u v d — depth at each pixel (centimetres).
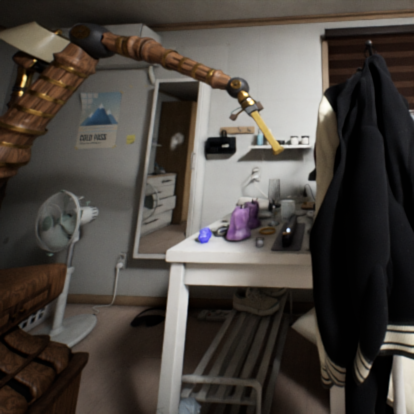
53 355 67.1
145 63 162.2
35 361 64.2
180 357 64.8
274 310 99.9
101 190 154.1
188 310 132.9
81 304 139.6
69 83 68.0
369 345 32.5
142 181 153.1
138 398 84.6
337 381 37.1
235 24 169.6
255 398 65.1
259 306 99.6
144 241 133.3
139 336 114.0
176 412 62.6
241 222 75.5
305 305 130.3
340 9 157.1
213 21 168.1
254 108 78.2
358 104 49.6
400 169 44.6
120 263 141.4
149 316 127.4
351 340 37.7
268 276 65.6
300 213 105.4
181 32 173.4
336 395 57.8
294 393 85.7
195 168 139.3
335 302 39.6
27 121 62.7
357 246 36.9
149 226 134.8
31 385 59.6
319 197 52.1
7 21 166.1
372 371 36.2
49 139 164.6
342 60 152.3
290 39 165.0
